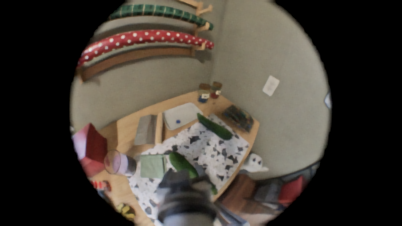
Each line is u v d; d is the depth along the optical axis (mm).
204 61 473
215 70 563
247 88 427
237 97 514
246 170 386
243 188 516
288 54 133
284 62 174
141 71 252
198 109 410
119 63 151
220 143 286
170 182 61
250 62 335
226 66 474
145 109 361
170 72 368
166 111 363
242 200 380
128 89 247
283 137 288
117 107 236
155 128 273
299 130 182
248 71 372
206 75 585
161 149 228
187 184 65
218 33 355
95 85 96
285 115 263
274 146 354
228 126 363
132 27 90
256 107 421
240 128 364
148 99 367
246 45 293
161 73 335
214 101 522
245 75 400
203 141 285
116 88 194
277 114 309
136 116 310
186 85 513
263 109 383
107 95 167
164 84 389
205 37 335
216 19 255
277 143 331
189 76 479
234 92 518
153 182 132
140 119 286
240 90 474
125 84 223
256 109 425
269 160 397
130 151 180
